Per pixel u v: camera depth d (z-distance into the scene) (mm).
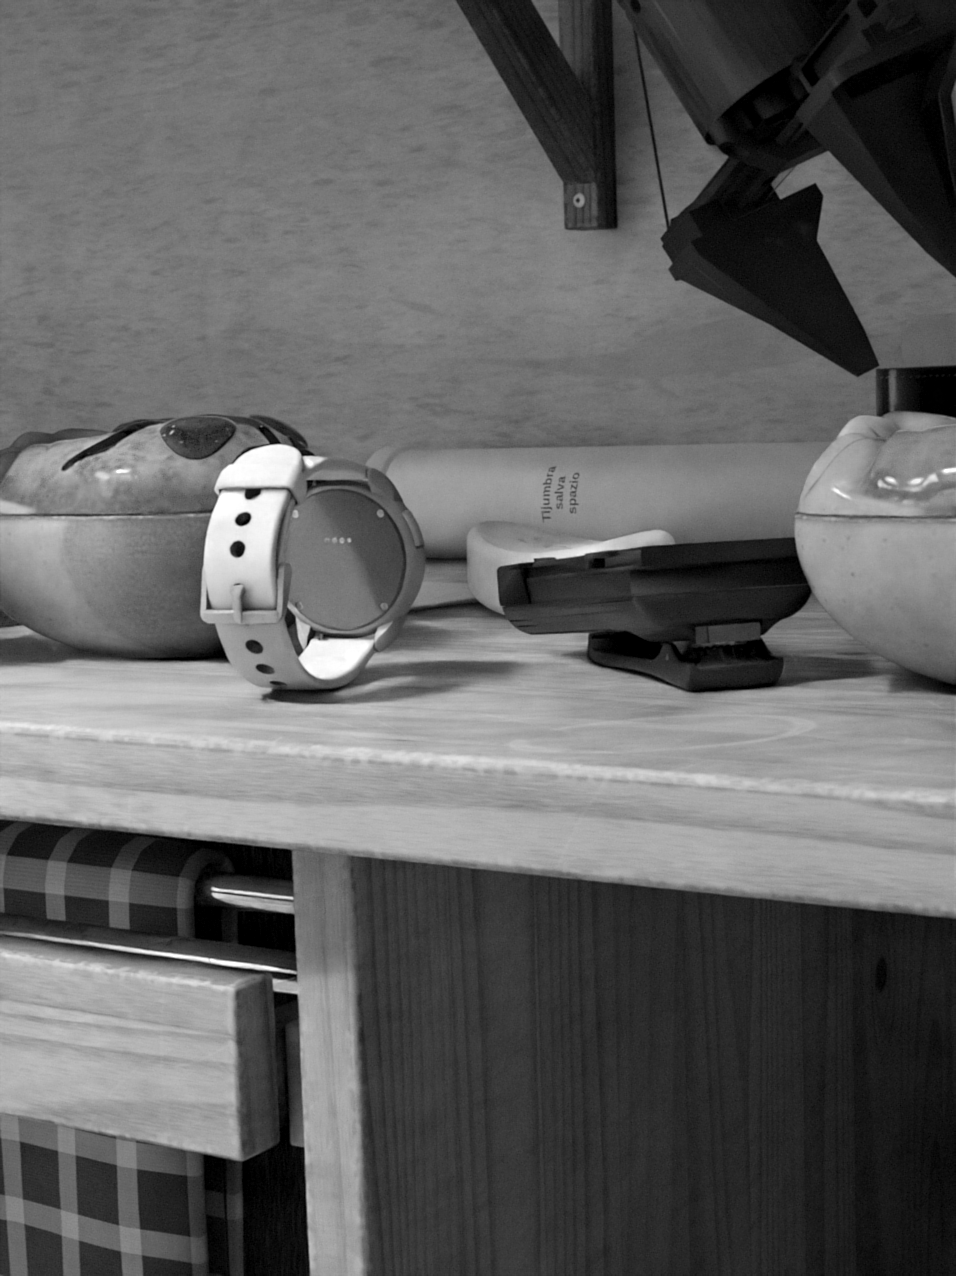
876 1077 913
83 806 620
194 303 1310
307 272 1265
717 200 865
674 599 645
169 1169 857
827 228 1100
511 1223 676
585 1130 712
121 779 611
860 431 654
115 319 1342
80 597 749
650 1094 748
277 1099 634
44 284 1368
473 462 1095
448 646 774
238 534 639
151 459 736
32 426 1388
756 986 814
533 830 544
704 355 1143
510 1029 671
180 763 600
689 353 1148
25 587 758
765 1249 829
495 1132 666
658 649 705
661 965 751
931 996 960
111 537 735
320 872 605
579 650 752
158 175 1312
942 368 766
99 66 1325
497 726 598
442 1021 640
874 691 639
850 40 774
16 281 1380
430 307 1226
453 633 811
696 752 549
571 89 1116
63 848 875
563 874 542
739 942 800
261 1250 952
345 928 603
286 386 1283
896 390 762
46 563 749
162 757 603
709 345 1141
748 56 799
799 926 843
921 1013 951
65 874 869
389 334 1242
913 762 526
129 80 1315
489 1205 665
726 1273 803
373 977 610
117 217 1332
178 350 1320
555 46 1101
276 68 1259
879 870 498
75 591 748
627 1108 735
